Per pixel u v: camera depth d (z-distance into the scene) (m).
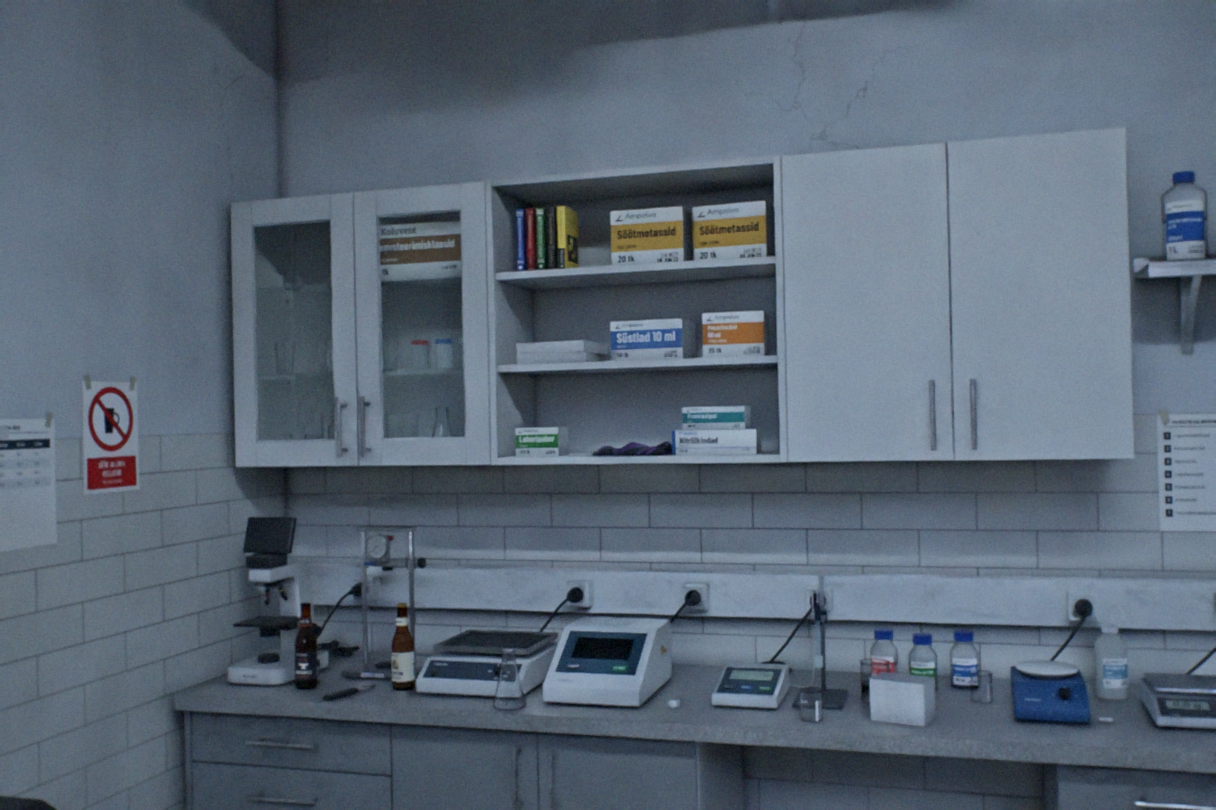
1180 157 3.000
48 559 2.775
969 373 2.829
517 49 3.526
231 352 3.486
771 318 3.269
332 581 3.640
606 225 3.409
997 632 3.126
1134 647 3.029
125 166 3.063
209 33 3.420
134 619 3.055
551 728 2.829
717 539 3.346
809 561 3.271
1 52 2.674
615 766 2.824
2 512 2.644
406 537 3.629
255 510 3.585
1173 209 2.848
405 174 3.633
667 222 3.156
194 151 3.340
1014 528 3.114
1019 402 2.796
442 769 2.955
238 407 3.418
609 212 3.406
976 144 2.826
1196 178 2.989
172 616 3.200
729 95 3.339
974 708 2.813
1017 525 3.112
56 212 2.825
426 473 3.610
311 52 3.729
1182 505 2.996
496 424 3.184
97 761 2.914
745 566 3.323
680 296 3.344
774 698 2.833
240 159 3.553
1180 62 3.001
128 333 3.059
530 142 3.514
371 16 3.668
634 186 3.235
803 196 2.945
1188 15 2.996
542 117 3.503
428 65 3.611
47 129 2.804
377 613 3.657
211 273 3.402
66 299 2.850
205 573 3.343
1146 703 2.745
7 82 2.689
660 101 3.398
